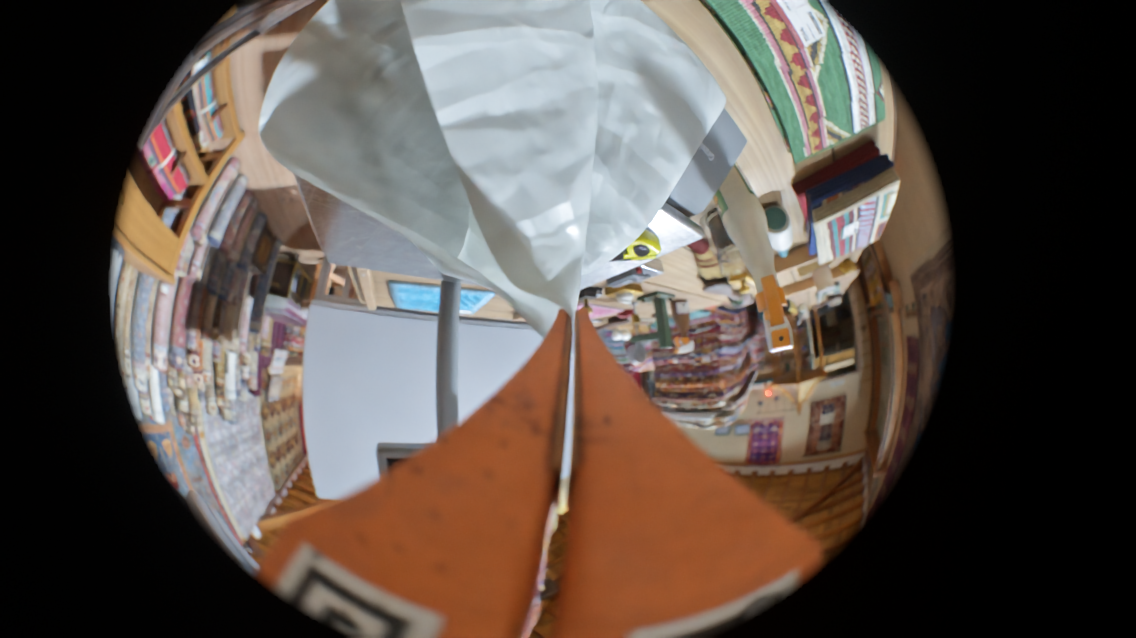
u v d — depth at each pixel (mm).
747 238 194
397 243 206
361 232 182
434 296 752
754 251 192
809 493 1317
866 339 1681
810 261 377
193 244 544
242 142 610
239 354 1506
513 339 1478
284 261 1855
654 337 818
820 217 191
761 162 208
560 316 86
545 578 1989
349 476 755
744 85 121
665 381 1861
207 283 749
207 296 842
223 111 324
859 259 1809
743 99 137
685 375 1696
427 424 1073
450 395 277
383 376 1049
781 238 285
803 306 1012
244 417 1672
